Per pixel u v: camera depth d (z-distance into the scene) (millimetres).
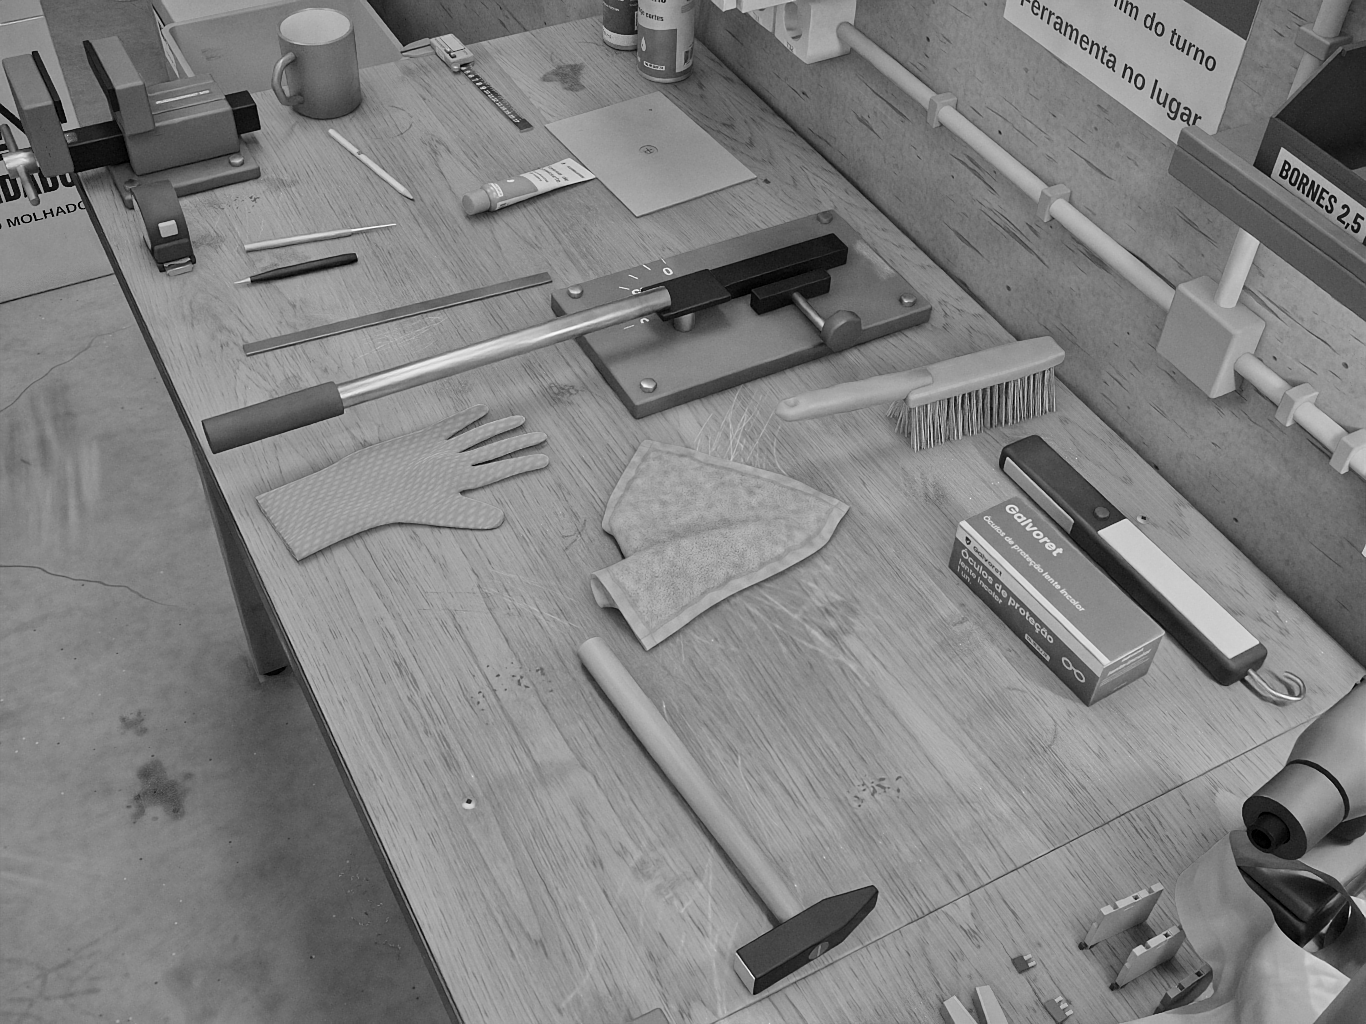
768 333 1377
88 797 2066
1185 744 1094
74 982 1878
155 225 1409
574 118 1655
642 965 957
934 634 1158
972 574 1181
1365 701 874
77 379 2667
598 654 1103
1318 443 1145
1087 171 1279
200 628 2282
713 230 1521
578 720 1089
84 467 2514
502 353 1278
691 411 1328
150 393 2649
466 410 1302
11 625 2272
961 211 1462
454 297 1424
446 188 1556
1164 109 1172
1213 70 1114
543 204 1542
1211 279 1184
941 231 1504
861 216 1548
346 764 1057
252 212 1513
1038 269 1384
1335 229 823
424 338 1385
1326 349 1108
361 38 2712
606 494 1252
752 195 1567
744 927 978
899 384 1258
